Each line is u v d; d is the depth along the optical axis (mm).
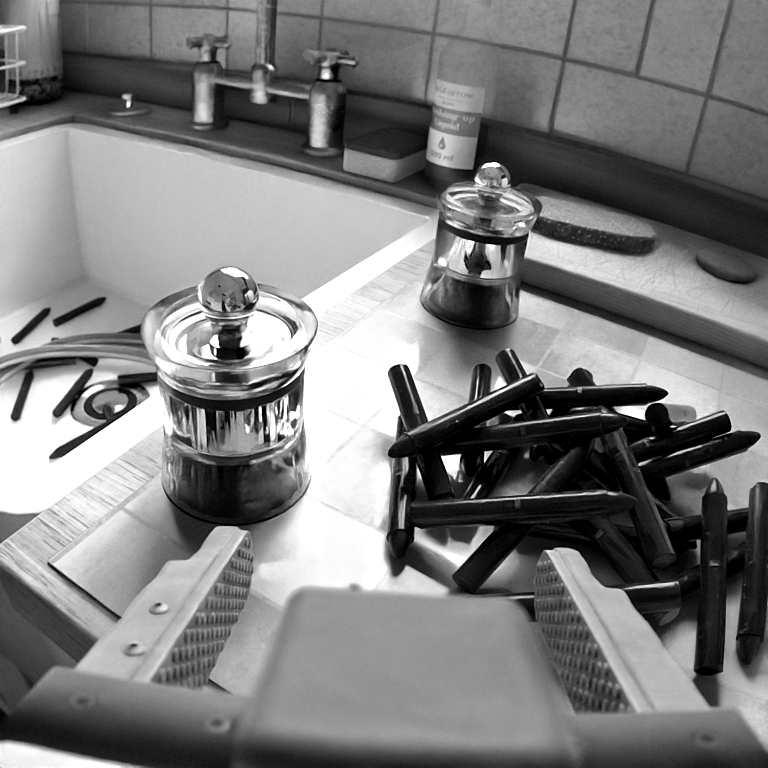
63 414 679
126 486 282
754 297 474
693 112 589
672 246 540
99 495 276
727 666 231
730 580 268
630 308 457
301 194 671
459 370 383
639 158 640
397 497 279
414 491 285
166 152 736
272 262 734
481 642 73
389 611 79
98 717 83
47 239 840
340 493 293
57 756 73
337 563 260
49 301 870
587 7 588
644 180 622
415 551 269
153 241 818
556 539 276
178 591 148
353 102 740
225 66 834
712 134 590
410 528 266
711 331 434
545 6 608
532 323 439
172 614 137
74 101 891
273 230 712
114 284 901
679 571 271
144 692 91
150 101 890
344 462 309
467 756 53
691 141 604
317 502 287
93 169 813
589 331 439
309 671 65
